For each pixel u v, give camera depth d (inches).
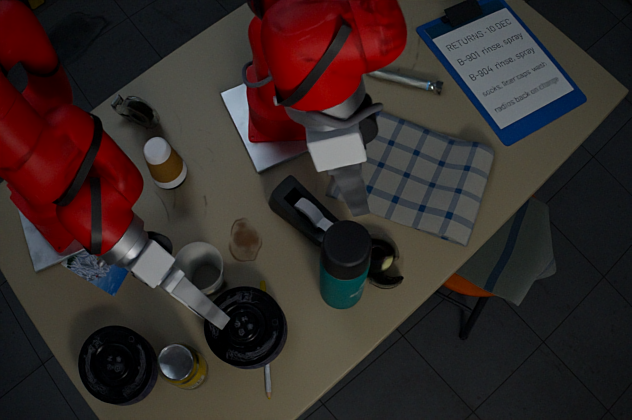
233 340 36.70
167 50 82.12
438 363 66.75
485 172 43.52
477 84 47.45
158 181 41.01
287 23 18.86
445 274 41.06
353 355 38.44
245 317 36.91
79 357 35.43
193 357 33.58
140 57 81.43
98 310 38.42
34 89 31.63
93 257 39.83
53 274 39.17
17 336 64.28
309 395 37.18
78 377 36.39
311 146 22.06
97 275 39.33
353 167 23.64
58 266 39.44
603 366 67.30
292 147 43.84
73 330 37.68
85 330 37.77
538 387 66.03
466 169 43.18
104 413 35.58
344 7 19.19
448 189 42.82
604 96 48.08
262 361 36.07
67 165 25.86
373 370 66.05
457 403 64.93
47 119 25.70
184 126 44.58
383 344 67.35
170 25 83.97
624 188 77.37
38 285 38.74
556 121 46.71
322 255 32.02
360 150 22.56
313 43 18.88
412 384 65.61
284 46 18.88
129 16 84.39
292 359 38.09
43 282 38.86
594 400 65.54
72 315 38.11
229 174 43.19
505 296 52.04
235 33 48.38
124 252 28.89
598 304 70.53
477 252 53.54
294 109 21.20
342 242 31.29
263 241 41.28
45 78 30.04
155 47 82.25
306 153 44.23
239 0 86.44
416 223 42.11
